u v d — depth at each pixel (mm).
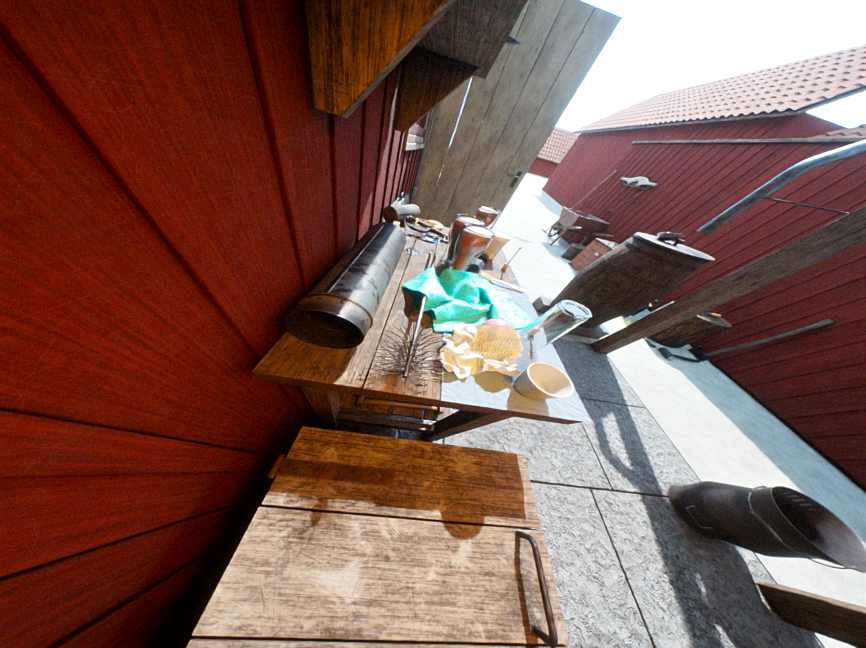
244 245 271
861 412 1378
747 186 2210
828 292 1611
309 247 436
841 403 1445
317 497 349
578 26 1333
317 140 349
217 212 222
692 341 2041
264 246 307
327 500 349
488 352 422
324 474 371
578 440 1157
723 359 2002
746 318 1942
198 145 186
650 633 697
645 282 1400
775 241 1925
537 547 330
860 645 669
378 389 341
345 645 258
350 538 324
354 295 339
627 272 1426
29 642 181
